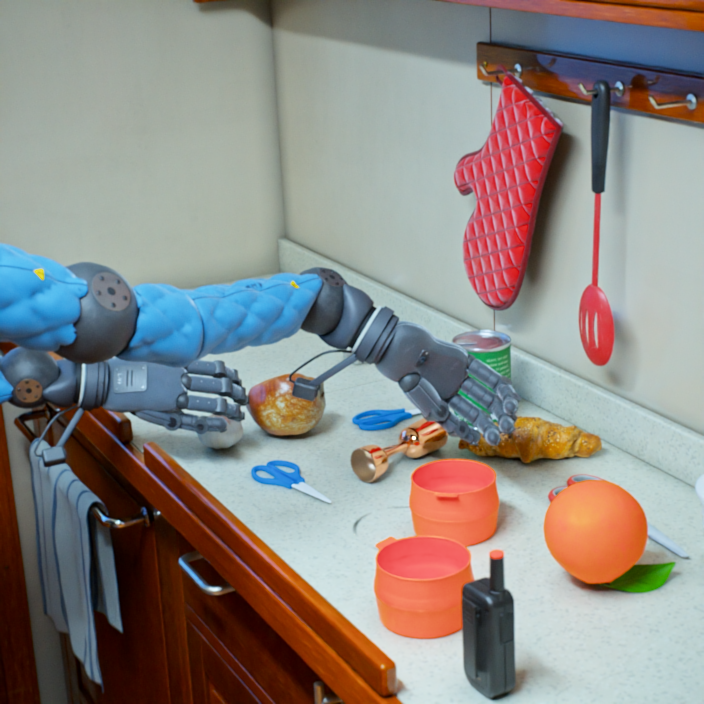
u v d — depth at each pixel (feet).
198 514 5.205
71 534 6.756
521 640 4.342
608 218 5.536
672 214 5.195
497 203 5.879
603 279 5.639
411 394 5.093
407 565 4.610
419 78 6.604
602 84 5.178
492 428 5.102
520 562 4.814
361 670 4.146
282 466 5.665
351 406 6.249
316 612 4.370
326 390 6.451
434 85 6.498
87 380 5.479
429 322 6.856
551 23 5.625
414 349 5.029
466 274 6.566
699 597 4.544
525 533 5.016
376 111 7.033
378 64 6.924
